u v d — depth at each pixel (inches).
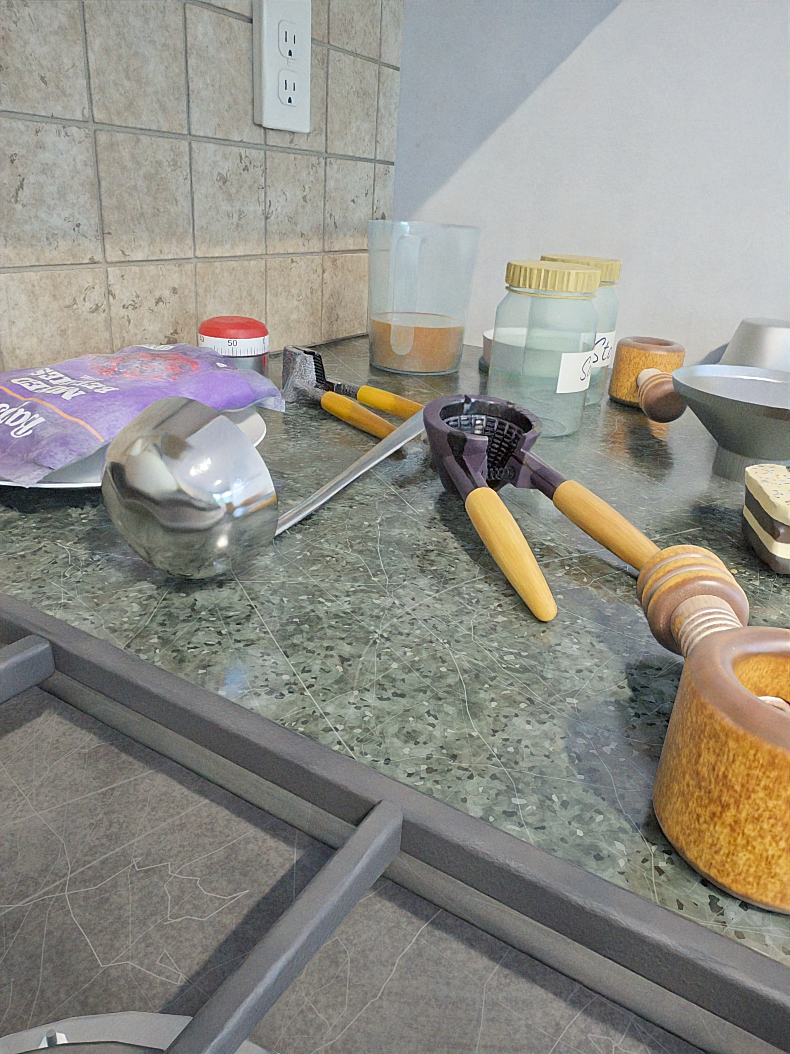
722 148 29.80
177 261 26.86
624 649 12.71
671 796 8.58
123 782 9.65
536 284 22.14
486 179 34.96
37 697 11.10
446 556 15.56
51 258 22.59
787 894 7.77
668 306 32.69
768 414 18.60
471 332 37.79
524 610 13.71
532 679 11.75
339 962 7.59
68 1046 5.85
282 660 11.80
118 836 8.86
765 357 28.48
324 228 33.52
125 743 10.32
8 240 21.32
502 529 14.77
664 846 8.83
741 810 7.71
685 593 11.35
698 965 5.94
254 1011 5.43
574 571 15.30
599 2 30.36
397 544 15.95
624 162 31.76
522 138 33.56
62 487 15.95
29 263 22.03
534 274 22.04
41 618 9.79
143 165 24.48
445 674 11.73
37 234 22.02
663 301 32.73
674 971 6.07
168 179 25.48
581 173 32.77
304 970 7.49
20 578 13.64
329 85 31.28
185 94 25.31
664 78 30.05
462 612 13.51
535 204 34.19
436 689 11.36
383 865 6.98
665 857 8.68
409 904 8.26
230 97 26.90
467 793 9.42
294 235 31.83
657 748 10.43
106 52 22.40
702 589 11.29
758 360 28.60
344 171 33.61
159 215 25.54
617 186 32.20
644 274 32.77
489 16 32.64
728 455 21.08
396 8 33.84
